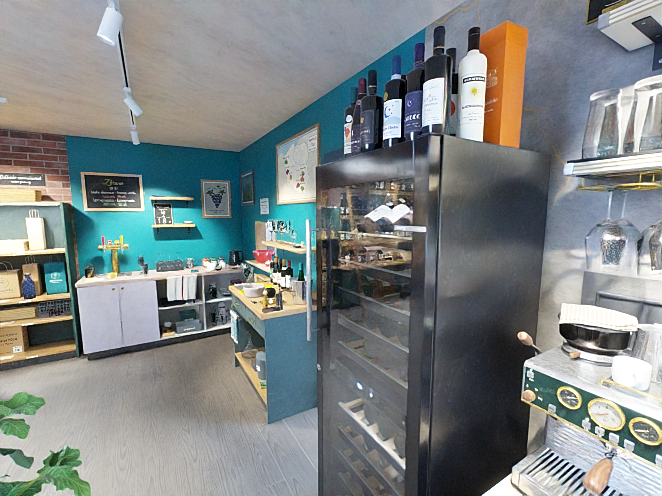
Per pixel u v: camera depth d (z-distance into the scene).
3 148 3.340
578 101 1.009
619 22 0.761
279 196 3.303
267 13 1.411
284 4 1.350
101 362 3.467
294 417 2.527
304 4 1.350
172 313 4.351
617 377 0.683
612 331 0.757
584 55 0.987
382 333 1.148
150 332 3.752
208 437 2.303
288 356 2.472
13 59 1.826
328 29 1.535
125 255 4.008
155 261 4.189
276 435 2.323
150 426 2.424
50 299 3.400
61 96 2.404
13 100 2.487
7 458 2.110
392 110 0.977
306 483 1.910
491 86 0.911
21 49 1.715
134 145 3.933
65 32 1.555
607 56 0.939
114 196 3.876
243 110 2.741
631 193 0.913
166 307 3.844
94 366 3.377
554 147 1.076
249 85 2.205
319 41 1.642
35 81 2.130
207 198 4.429
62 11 1.394
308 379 2.590
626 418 0.638
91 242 3.815
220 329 4.244
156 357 3.585
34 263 3.498
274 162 3.389
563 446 0.880
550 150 1.087
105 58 1.817
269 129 3.365
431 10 1.392
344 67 1.936
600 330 0.765
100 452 2.161
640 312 0.904
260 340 3.465
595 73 0.967
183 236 4.331
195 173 4.324
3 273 3.304
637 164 0.740
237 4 1.349
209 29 1.532
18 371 3.273
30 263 3.544
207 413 2.580
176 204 4.245
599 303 0.986
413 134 0.919
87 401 2.748
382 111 1.052
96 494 1.838
